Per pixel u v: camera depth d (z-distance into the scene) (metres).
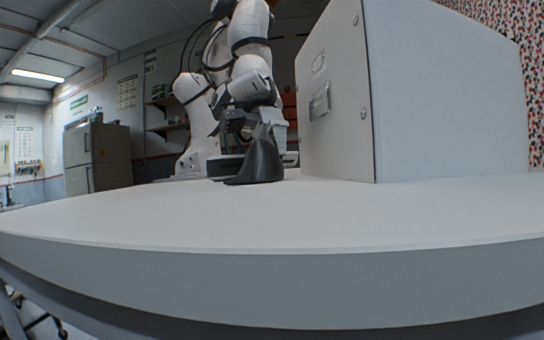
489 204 0.124
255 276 0.079
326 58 0.359
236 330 0.095
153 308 0.086
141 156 2.854
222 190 0.299
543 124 0.527
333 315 0.079
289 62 2.595
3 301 0.184
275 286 0.079
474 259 0.072
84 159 2.140
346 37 0.287
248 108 0.459
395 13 0.255
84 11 1.431
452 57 0.291
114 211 0.174
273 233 0.096
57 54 1.909
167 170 2.862
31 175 2.704
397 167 0.279
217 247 0.081
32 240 0.093
